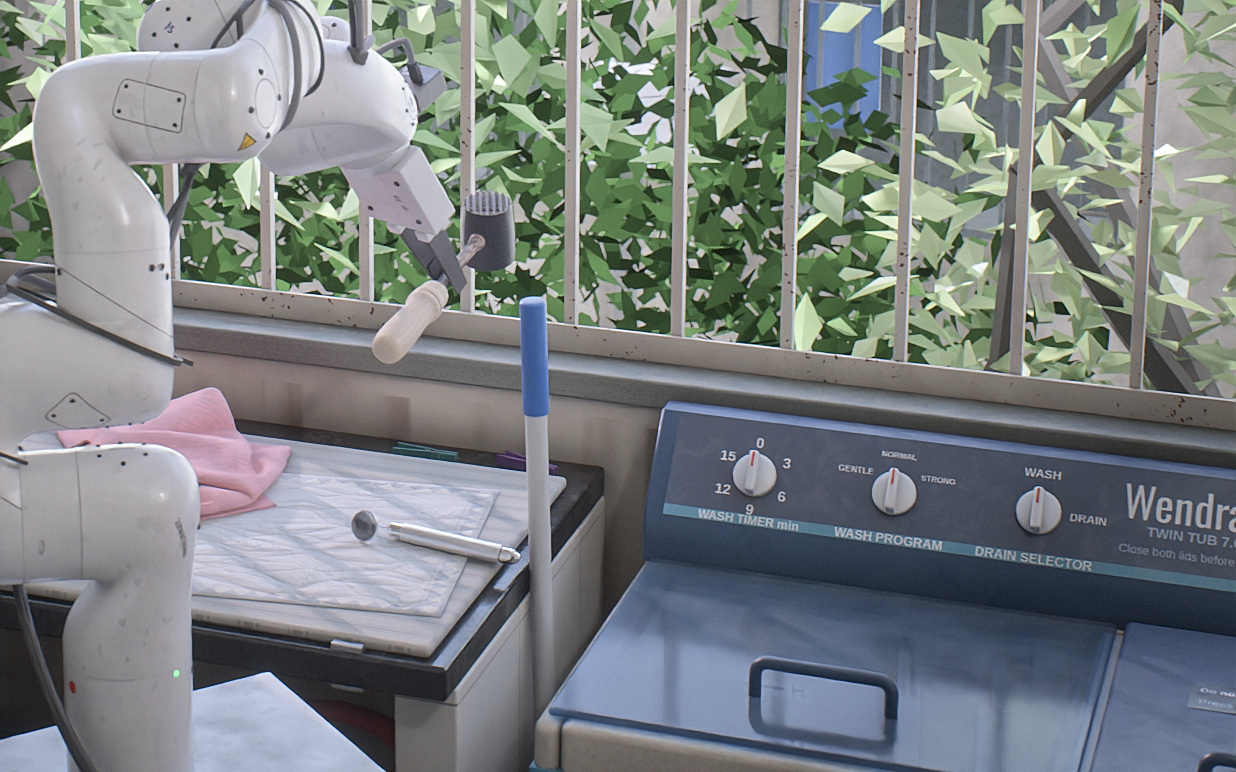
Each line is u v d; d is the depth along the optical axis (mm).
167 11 2132
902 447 2663
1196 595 2528
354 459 2824
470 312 2910
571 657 2762
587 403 2829
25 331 1965
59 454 1991
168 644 1995
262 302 2990
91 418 1978
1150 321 6736
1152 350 7143
